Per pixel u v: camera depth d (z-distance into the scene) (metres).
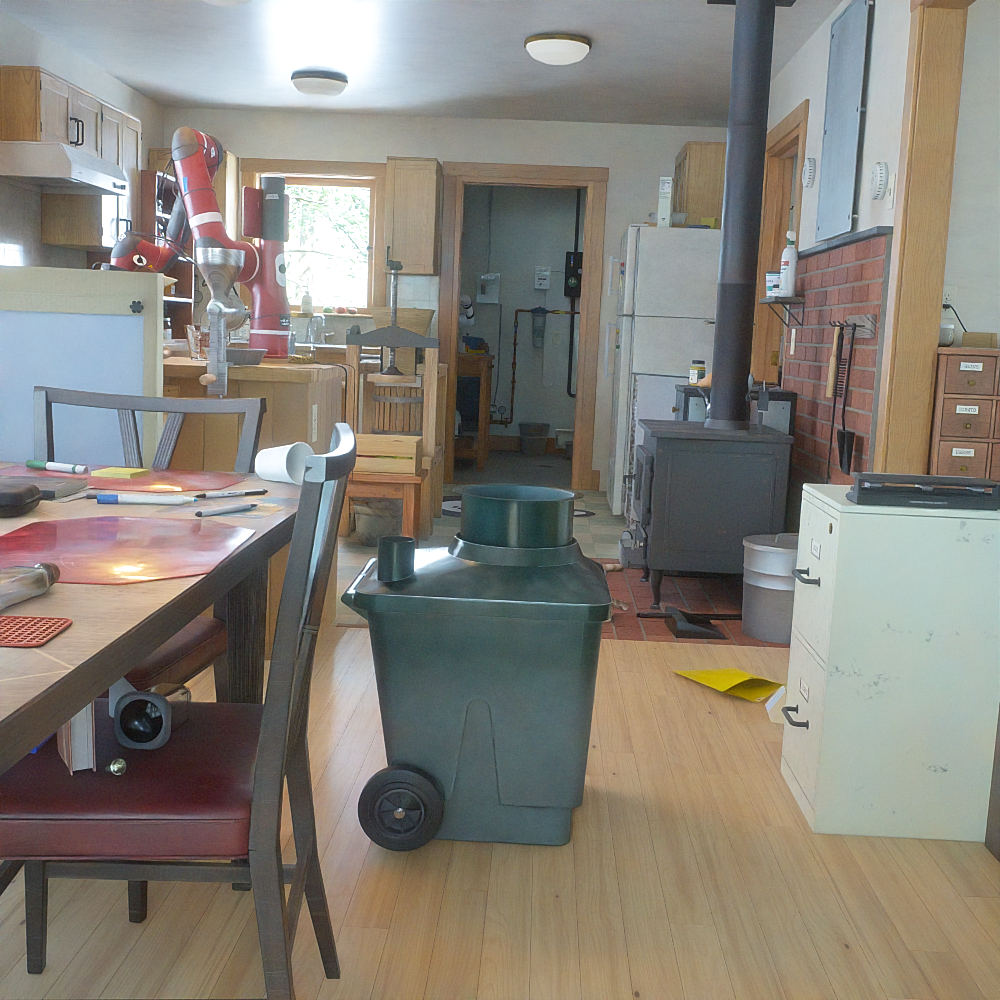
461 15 5.458
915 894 2.373
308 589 1.881
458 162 8.107
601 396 8.306
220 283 3.584
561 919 2.212
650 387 6.048
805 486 2.893
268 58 6.516
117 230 6.504
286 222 4.220
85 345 2.862
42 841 1.482
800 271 5.413
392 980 1.980
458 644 2.447
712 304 6.804
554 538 2.539
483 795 2.503
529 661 2.447
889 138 4.172
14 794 1.503
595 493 8.236
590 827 2.633
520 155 8.105
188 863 1.943
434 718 2.472
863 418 4.233
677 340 6.839
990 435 3.976
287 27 5.813
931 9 3.822
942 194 3.898
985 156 4.259
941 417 3.975
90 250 6.779
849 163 4.608
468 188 10.606
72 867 1.928
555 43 5.703
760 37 4.676
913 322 3.957
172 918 2.152
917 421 4.001
